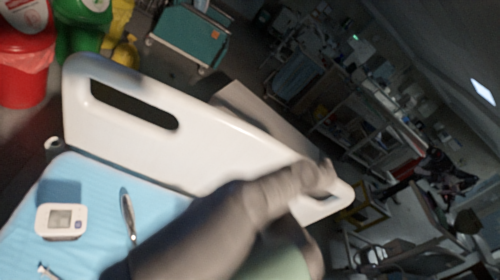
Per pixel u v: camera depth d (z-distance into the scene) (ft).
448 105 24.846
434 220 4.040
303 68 9.104
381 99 16.921
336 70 9.515
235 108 5.217
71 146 1.857
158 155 1.882
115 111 1.652
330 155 10.553
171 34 7.192
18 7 2.537
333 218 7.228
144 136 1.730
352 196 2.234
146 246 0.219
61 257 1.185
